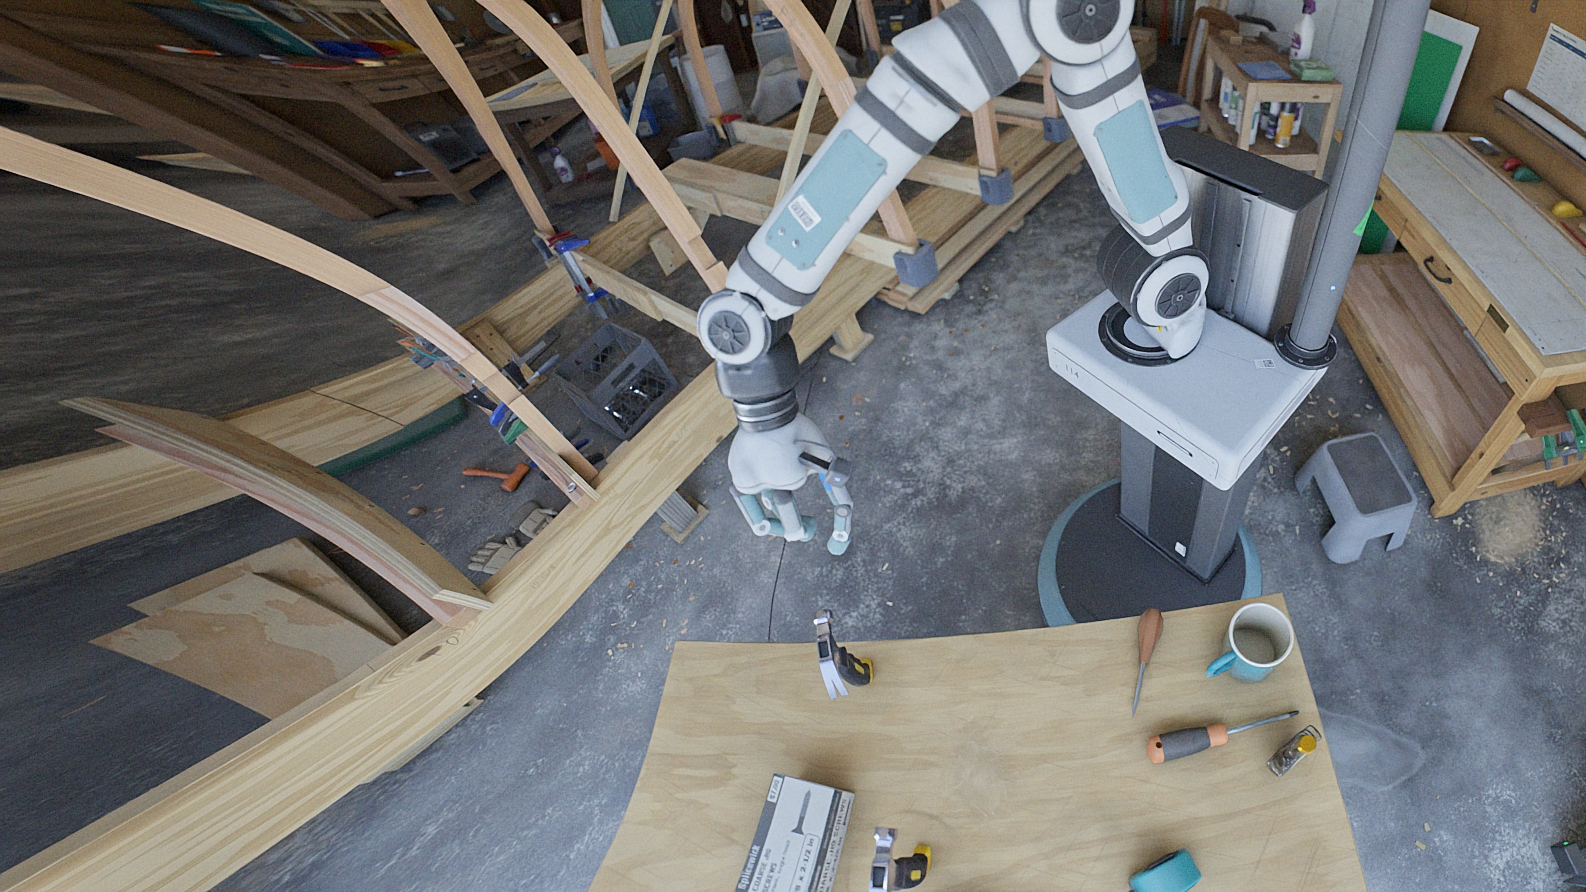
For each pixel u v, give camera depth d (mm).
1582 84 1707
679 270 2654
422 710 1005
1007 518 1778
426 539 1488
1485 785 1196
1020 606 1572
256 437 1350
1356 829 1148
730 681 647
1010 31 423
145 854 860
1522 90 2007
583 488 1224
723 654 672
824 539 1678
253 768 885
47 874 821
